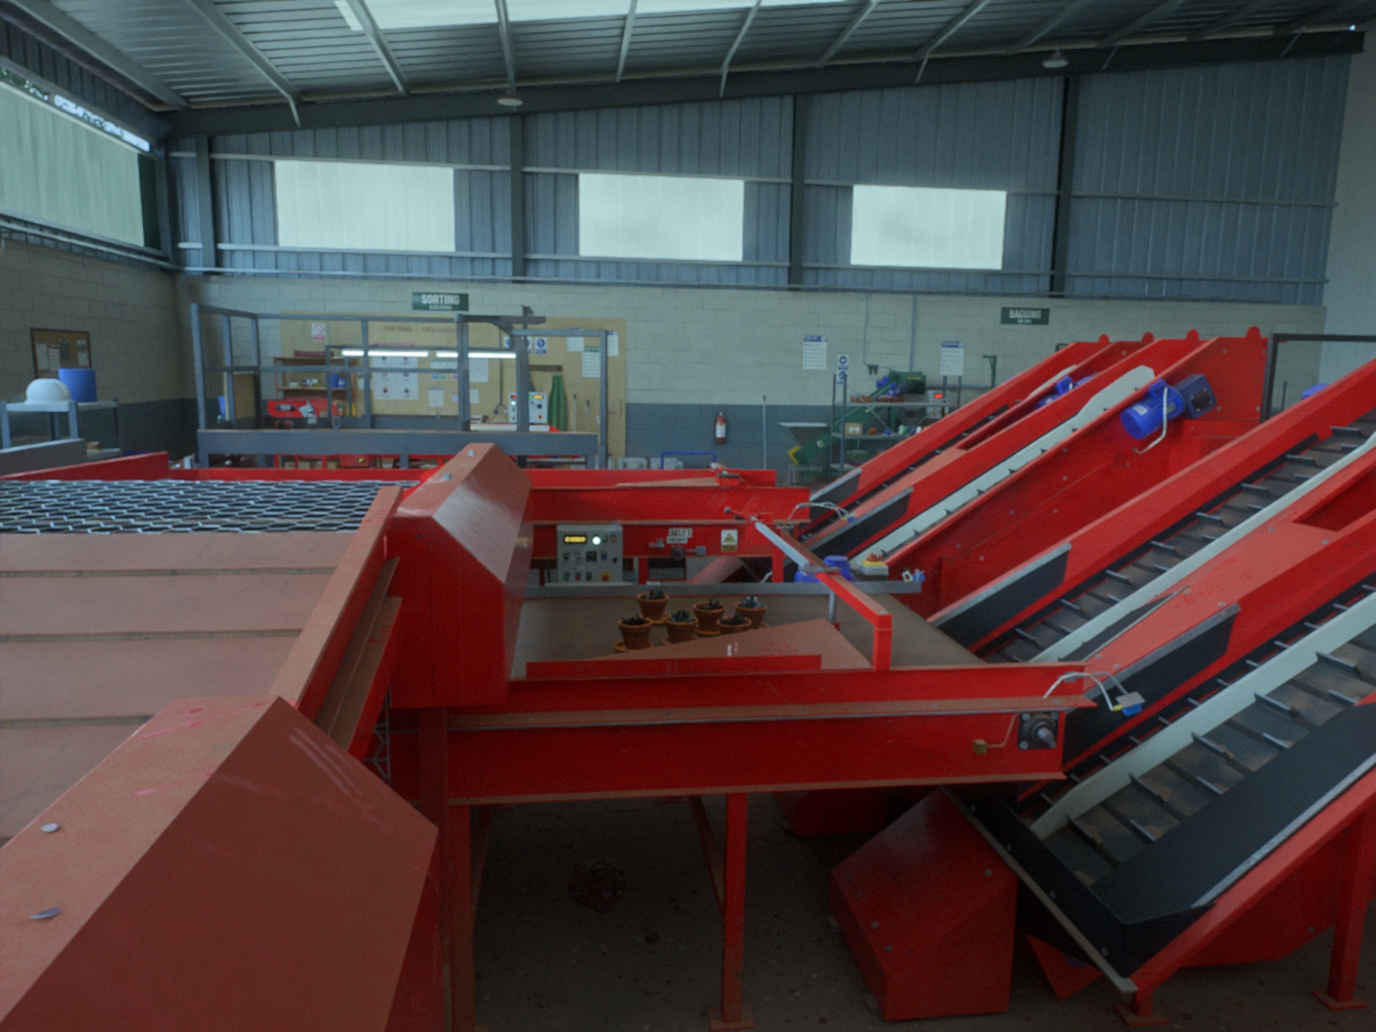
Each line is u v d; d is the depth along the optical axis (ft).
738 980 8.615
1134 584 13.470
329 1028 2.159
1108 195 48.996
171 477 20.110
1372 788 7.393
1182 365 18.497
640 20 37.916
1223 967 9.648
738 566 21.960
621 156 45.842
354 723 5.276
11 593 6.401
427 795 7.441
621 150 45.798
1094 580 14.000
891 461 23.814
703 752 8.325
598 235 46.385
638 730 8.213
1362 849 8.827
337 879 2.612
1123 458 18.977
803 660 8.415
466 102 43.861
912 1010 8.705
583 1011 8.835
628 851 11.743
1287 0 44.083
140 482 11.927
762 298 47.440
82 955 1.804
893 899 9.402
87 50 33.848
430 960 3.075
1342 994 9.064
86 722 5.046
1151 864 8.427
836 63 46.731
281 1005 2.099
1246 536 12.136
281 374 44.804
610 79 45.549
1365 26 48.981
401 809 3.188
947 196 48.235
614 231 46.359
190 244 43.657
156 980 1.892
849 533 20.293
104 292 37.177
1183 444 18.679
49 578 6.635
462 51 39.436
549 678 8.153
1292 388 52.034
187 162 43.391
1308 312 51.439
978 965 8.721
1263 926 9.157
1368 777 7.504
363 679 5.716
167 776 2.519
